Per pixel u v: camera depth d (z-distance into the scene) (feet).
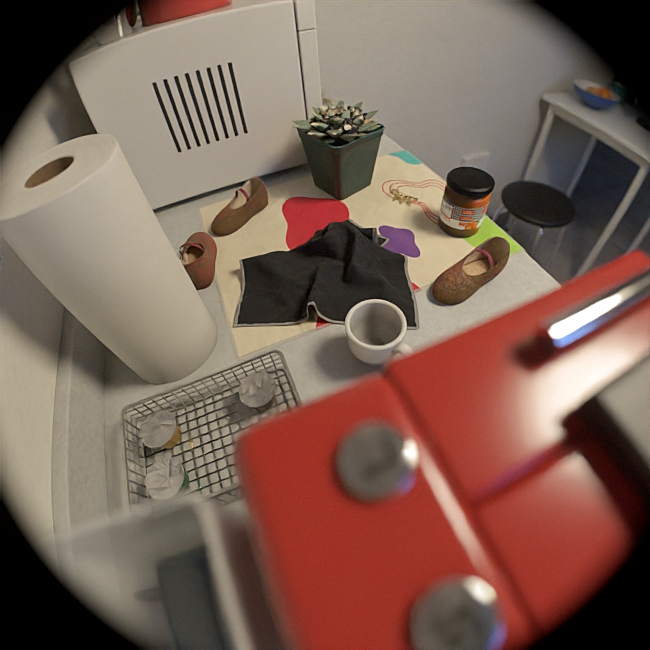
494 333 0.363
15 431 0.730
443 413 0.313
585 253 5.571
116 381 1.198
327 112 1.574
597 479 0.264
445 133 4.209
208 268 1.418
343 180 1.674
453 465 0.284
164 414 0.995
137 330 0.936
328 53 2.978
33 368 0.895
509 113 4.328
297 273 1.432
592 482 0.263
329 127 1.501
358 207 1.743
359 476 0.272
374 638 0.212
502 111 4.260
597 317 0.322
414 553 0.245
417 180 1.870
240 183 1.971
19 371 0.827
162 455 1.025
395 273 1.434
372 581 0.236
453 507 0.266
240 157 1.787
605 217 6.176
